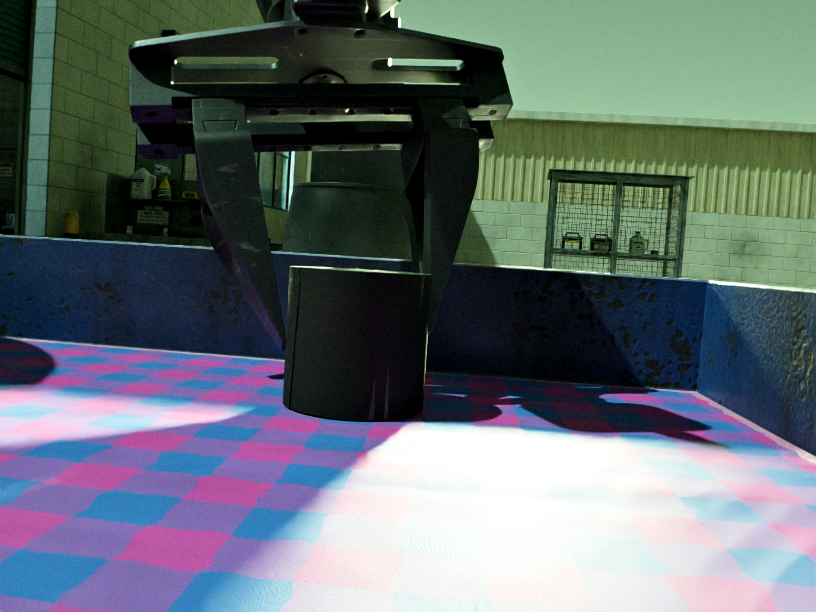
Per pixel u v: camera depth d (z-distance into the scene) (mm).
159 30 6911
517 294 339
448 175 266
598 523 151
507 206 11158
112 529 131
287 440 202
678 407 290
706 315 331
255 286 246
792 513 164
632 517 156
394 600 112
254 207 247
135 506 143
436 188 265
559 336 339
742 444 231
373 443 205
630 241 8234
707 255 10694
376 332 230
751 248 10581
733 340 295
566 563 130
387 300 230
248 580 115
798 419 233
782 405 246
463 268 341
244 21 8896
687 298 333
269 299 248
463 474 181
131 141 6601
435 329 344
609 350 338
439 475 179
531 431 233
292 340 239
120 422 209
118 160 6415
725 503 169
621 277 335
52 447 179
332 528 140
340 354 229
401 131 304
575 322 338
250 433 207
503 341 341
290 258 347
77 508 140
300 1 260
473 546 135
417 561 127
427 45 282
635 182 8519
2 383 249
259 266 247
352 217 586
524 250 11153
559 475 185
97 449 180
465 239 11297
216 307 352
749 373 276
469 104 290
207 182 243
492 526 146
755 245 10569
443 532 141
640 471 193
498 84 294
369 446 202
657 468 197
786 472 200
